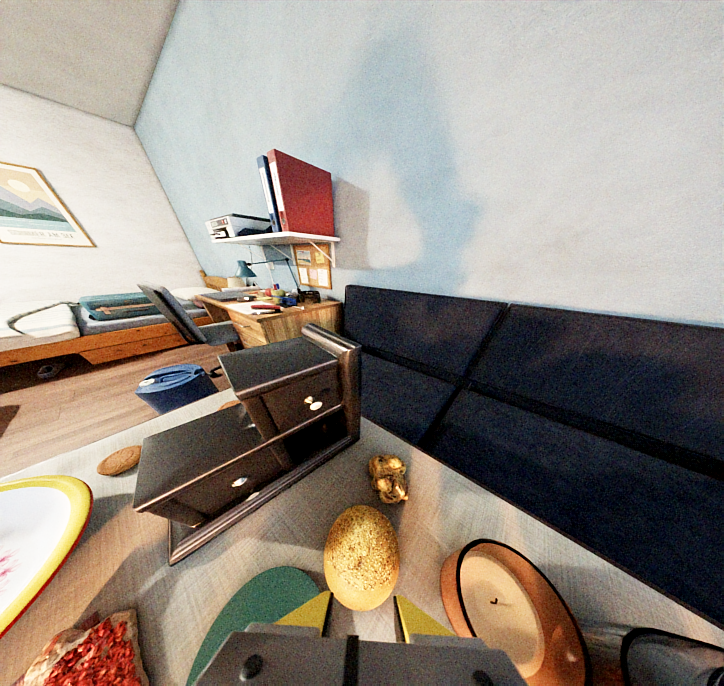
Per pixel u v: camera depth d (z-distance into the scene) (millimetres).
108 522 206
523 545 196
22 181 1612
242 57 884
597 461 543
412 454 285
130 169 1963
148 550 187
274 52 793
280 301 1165
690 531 403
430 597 164
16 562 175
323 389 212
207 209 1790
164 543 192
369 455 282
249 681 58
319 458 262
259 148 1081
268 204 852
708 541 389
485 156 584
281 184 758
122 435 306
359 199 882
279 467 237
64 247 1887
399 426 646
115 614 147
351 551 169
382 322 1009
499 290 730
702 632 151
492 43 483
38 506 199
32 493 201
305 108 828
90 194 1864
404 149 693
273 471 233
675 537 393
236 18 816
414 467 267
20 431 1005
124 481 244
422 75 580
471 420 674
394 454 285
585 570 181
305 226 903
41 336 1302
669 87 388
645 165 442
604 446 587
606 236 523
